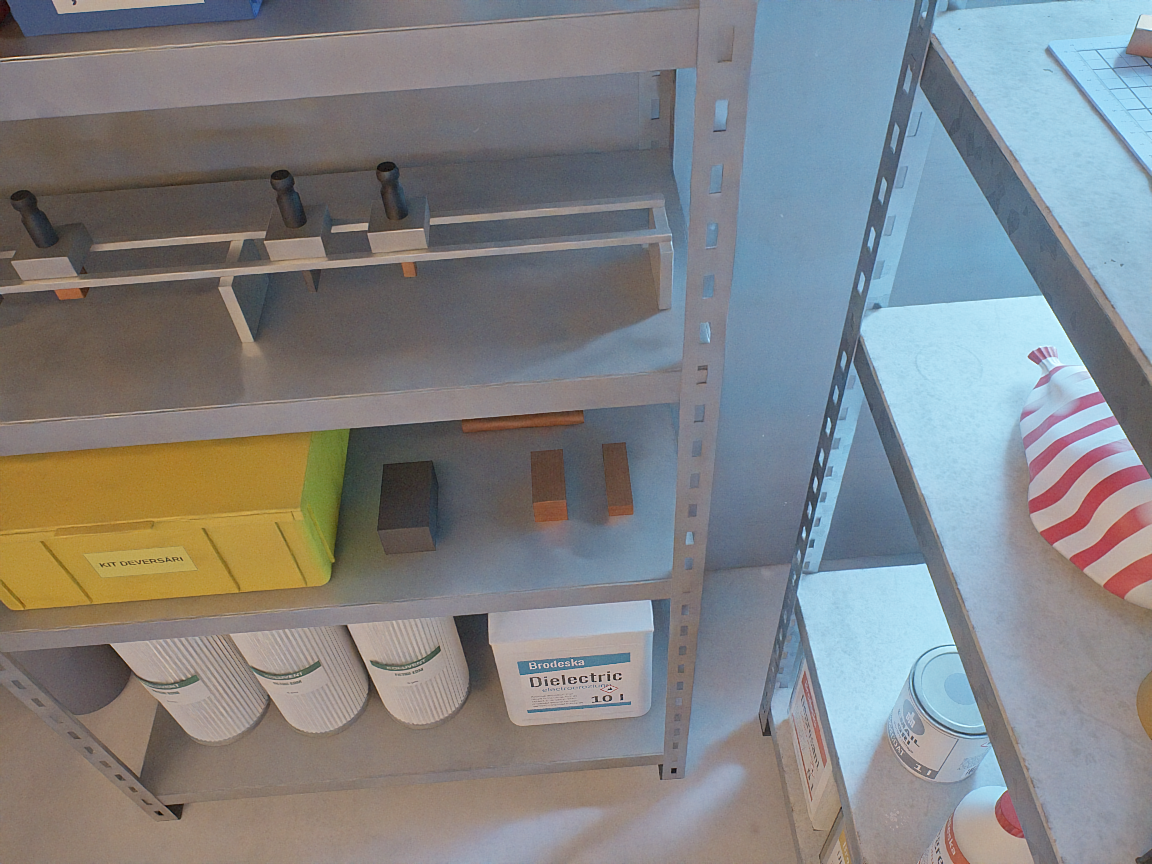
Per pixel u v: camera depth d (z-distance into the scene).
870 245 0.856
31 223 0.807
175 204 1.030
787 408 1.455
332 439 1.159
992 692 0.661
